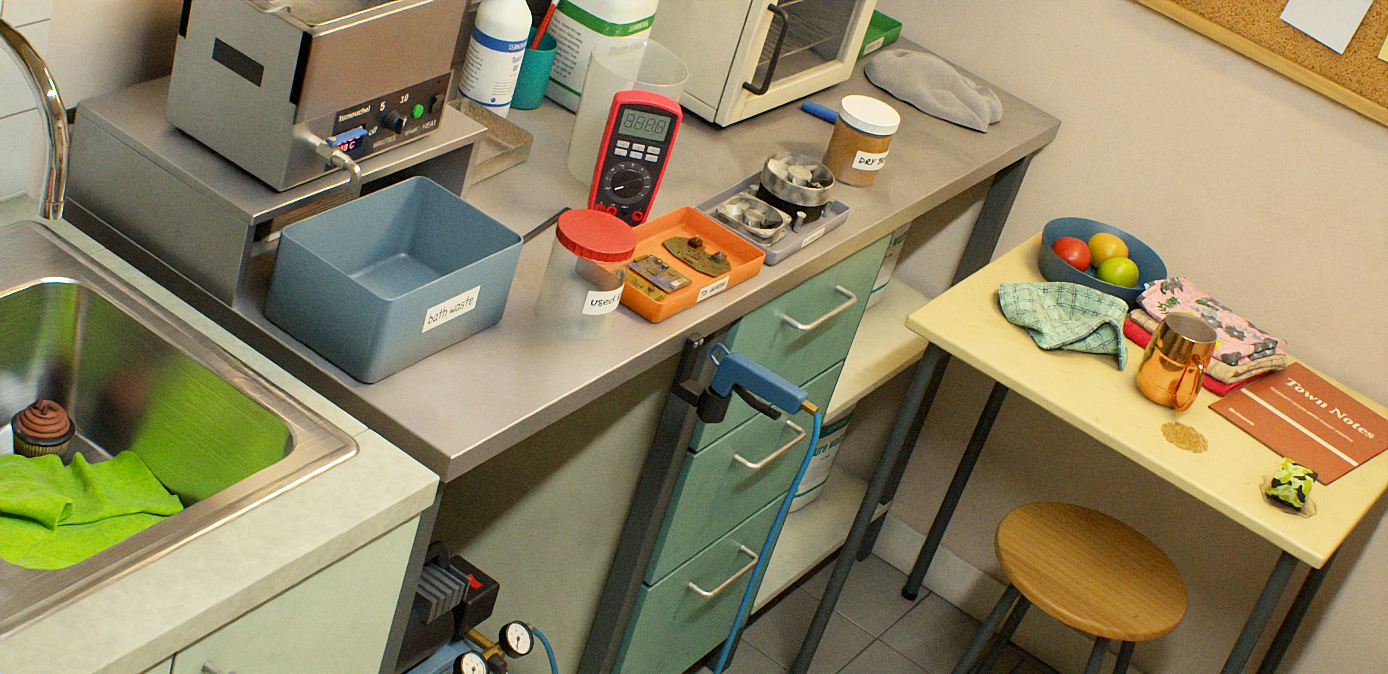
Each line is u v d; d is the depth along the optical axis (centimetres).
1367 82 313.7
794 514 369.2
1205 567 353.9
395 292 246.3
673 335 255.8
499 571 311.7
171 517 203.4
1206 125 330.5
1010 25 343.4
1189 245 338.1
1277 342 323.3
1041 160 347.7
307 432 220.1
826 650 362.2
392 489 216.5
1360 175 319.6
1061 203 348.1
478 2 298.8
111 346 231.8
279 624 210.1
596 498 296.9
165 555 199.0
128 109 240.3
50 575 192.4
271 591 203.2
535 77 291.0
